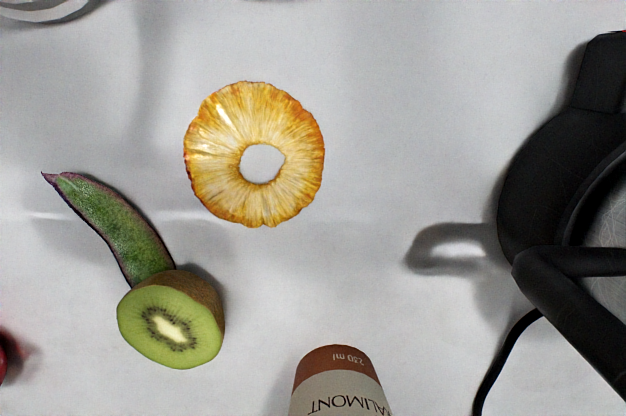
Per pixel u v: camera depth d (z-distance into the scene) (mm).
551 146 169
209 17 167
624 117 147
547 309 109
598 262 130
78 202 187
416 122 188
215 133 183
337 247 215
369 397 203
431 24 170
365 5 166
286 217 202
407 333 242
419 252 218
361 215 207
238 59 174
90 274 218
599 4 169
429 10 168
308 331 239
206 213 204
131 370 248
